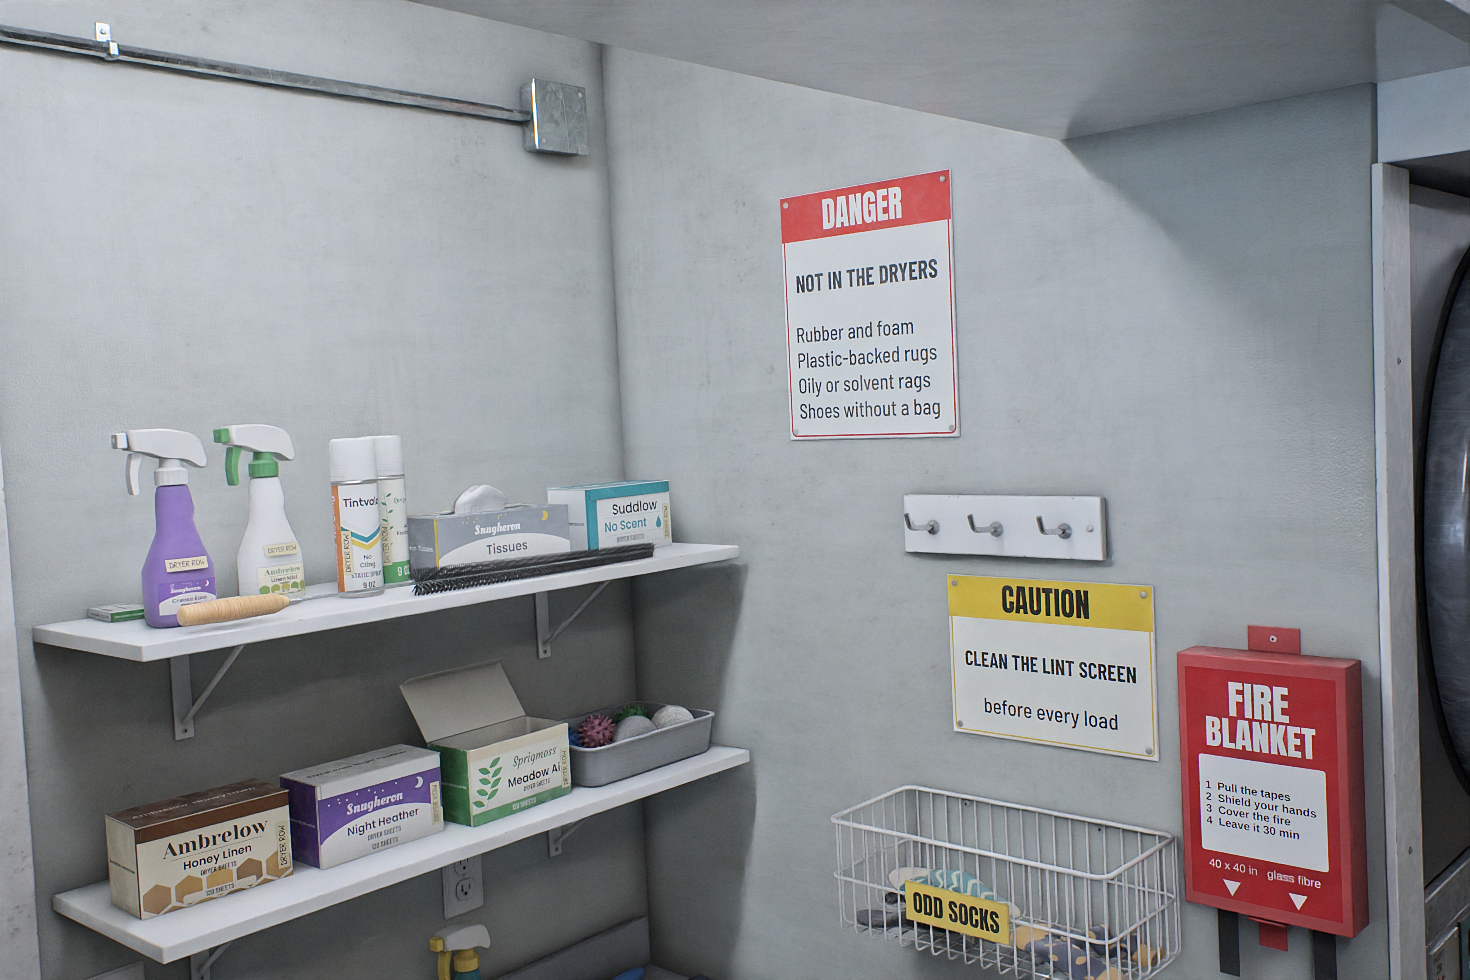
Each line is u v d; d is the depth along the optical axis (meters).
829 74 1.324
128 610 1.638
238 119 1.818
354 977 1.955
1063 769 1.816
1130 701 1.740
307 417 1.893
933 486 1.916
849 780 2.059
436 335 2.048
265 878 1.648
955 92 1.433
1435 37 1.317
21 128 1.623
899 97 1.443
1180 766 1.706
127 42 1.713
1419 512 1.629
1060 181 1.751
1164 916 1.737
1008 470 1.834
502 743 1.858
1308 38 1.290
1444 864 1.712
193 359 1.774
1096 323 1.733
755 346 2.115
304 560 1.891
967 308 1.857
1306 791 1.553
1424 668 1.655
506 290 2.144
